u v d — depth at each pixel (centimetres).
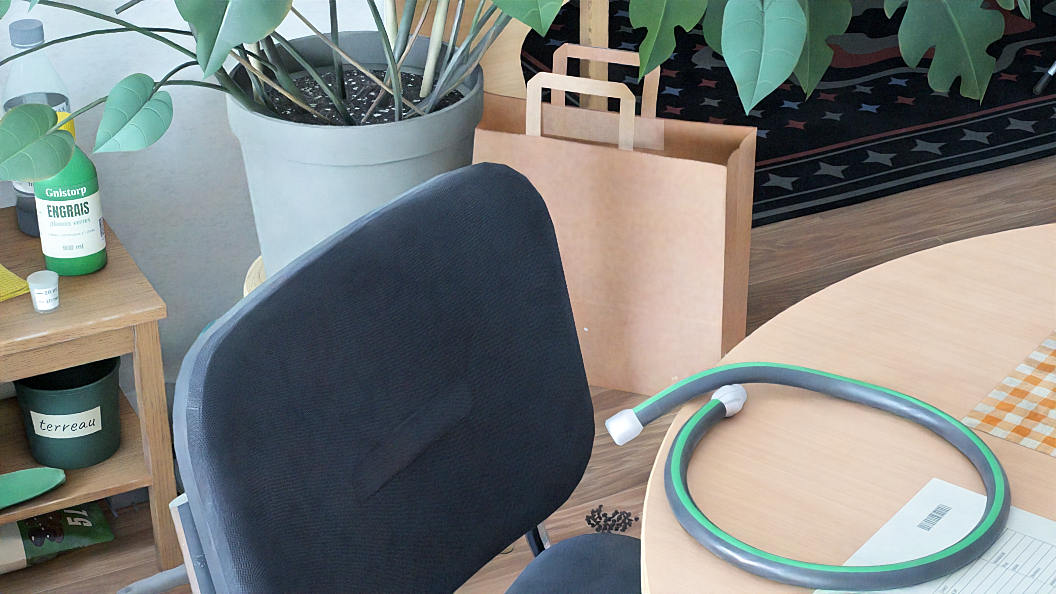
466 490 171.2
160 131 207.3
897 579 132.8
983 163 367.4
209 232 282.1
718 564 136.6
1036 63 410.0
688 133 290.4
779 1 232.1
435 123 224.4
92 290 243.5
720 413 151.0
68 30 260.0
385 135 221.8
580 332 296.9
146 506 273.4
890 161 368.5
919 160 368.8
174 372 289.3
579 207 287.5
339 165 223.0
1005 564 136.1
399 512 163.3
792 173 364.4
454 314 168.2
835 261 334.8
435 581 168.9
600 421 291.4
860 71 407.0
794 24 233.3
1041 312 167.2
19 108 210.1
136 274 247.0
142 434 250.2
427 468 166.5
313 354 153.3
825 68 244.9
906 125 382.9
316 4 274.5
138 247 278.0
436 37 236.0
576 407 181.3
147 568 260.8
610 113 293.0
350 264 158.9
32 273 247.5
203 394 142.0
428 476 166.7
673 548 138.3
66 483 249.7
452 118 226.2
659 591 134.0
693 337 290.2
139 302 240.6
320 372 153.9
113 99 203.6
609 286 291.8
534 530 190.0
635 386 297.8
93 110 266.3
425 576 167.4
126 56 265.2
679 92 398.2
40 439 250.8
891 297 169.7
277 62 230.0
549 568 183.7
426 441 165.3
